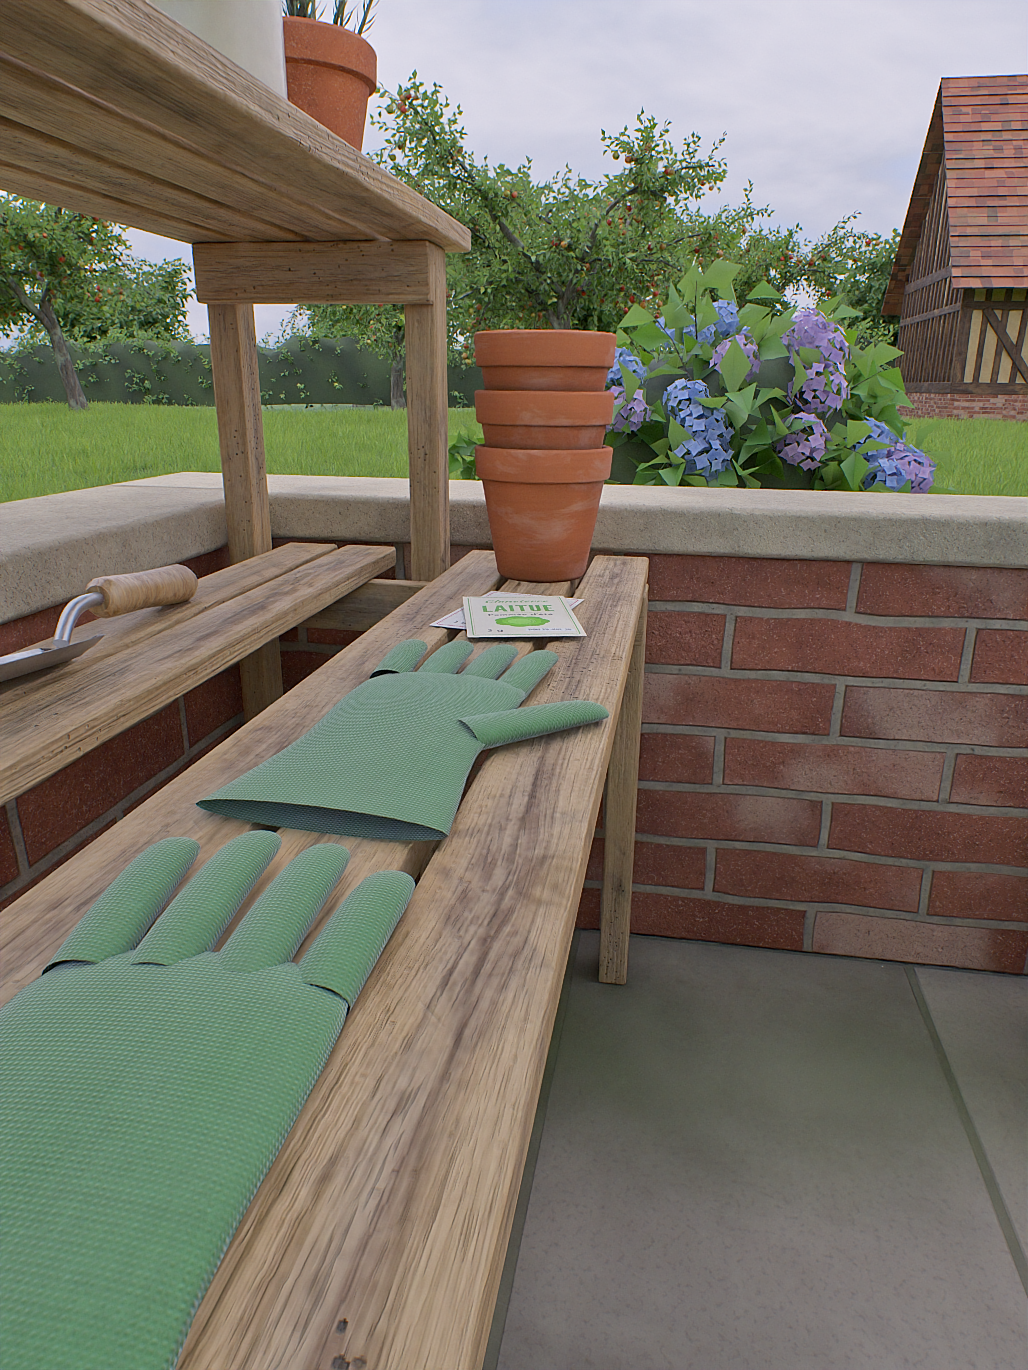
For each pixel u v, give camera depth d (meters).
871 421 2.750
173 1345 0.154
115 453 7.391
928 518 0.871
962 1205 0.730
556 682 0.525
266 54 0.563
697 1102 0.831
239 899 0.279
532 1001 0.254
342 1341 0.163
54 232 12.258
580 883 0.332
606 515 0.921
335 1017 0.232
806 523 0.891
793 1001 0.969
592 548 0.935
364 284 0.792
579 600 0.719
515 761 0.415
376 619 0.887
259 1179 0.186
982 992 0.987
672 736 0.998
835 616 0.929
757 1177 0.753
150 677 0.525
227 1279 0.174
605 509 0.920
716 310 2.861
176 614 0.666
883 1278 0.669
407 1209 0.189
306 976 0.244
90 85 0.378
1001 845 0.974
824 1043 0.908
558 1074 0.863
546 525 0.761
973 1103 0.834
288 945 0.257
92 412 12.968
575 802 0.375
